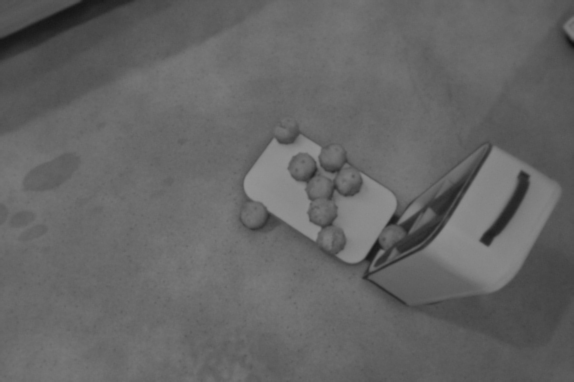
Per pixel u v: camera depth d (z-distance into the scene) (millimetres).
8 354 920
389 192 976
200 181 1007
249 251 969
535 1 1115
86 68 1076
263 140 1030
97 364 915
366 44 1088
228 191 1001
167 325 933
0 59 1082
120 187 1004
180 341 925
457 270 619
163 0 1120
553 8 1110
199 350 921
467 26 1099
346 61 1077
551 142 1026
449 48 1084
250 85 1063
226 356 917
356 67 1073
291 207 967
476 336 925
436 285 716
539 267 958
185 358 917
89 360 917
